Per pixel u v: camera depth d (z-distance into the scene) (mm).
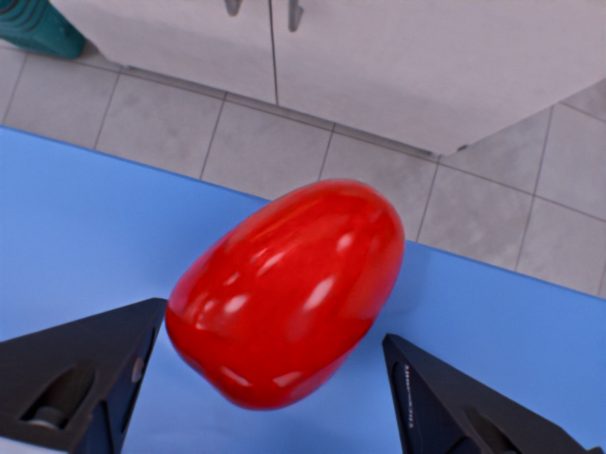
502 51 422
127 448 135
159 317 102
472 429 75
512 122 596
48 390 59
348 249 92
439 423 83
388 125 786
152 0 523
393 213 105
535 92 484
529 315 143
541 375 143
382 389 140
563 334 144
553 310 143
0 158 134
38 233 134
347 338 92
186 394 137
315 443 139
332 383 139
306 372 87
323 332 87
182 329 87
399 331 140
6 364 61
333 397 139
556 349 143
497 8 354
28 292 134
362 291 92
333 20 467
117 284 136
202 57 696
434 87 566
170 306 94
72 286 135
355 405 139
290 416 138
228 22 541
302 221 94
